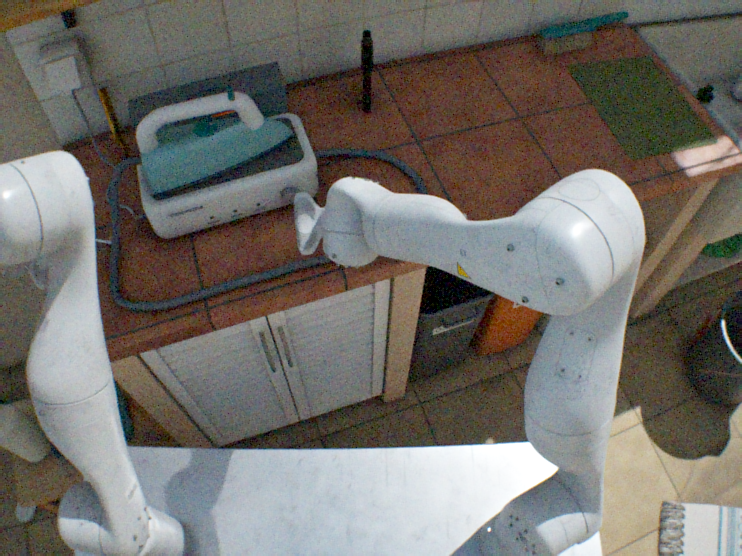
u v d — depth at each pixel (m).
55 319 0.542
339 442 1.778
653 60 1.429
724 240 2.046
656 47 1.494
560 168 1.211
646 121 1.299
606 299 0.488
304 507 0.972
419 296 1.288
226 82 1.091
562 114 1.298
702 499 1.686
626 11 1.489
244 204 1.075
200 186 1.026
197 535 0.938
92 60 1.083
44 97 1.104
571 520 0.661
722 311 1.702
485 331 1.780
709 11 1.588
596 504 0.659
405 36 1.332
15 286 1.546
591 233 0.403
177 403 1.338
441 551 0.939
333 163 1.199
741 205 1.366
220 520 0.954
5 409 1.146
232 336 1.182
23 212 0.450
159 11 1.055
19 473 1.278
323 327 1.282
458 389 1.878
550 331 0.544
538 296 0.435
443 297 1.925
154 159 0.964
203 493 0.976
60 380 0.539
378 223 0.603
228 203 1.057
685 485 1.712
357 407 1.839
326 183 1.171
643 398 1.868
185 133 0.991
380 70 1.356
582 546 0.942
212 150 0.997
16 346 1.778
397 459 1.020
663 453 1.769
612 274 0.419
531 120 1.283
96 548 0.642
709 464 1.747
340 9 1.208
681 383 1.897
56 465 1.296
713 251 2.038
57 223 0.482
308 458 1.017
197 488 0.980
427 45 1.378
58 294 0.542
